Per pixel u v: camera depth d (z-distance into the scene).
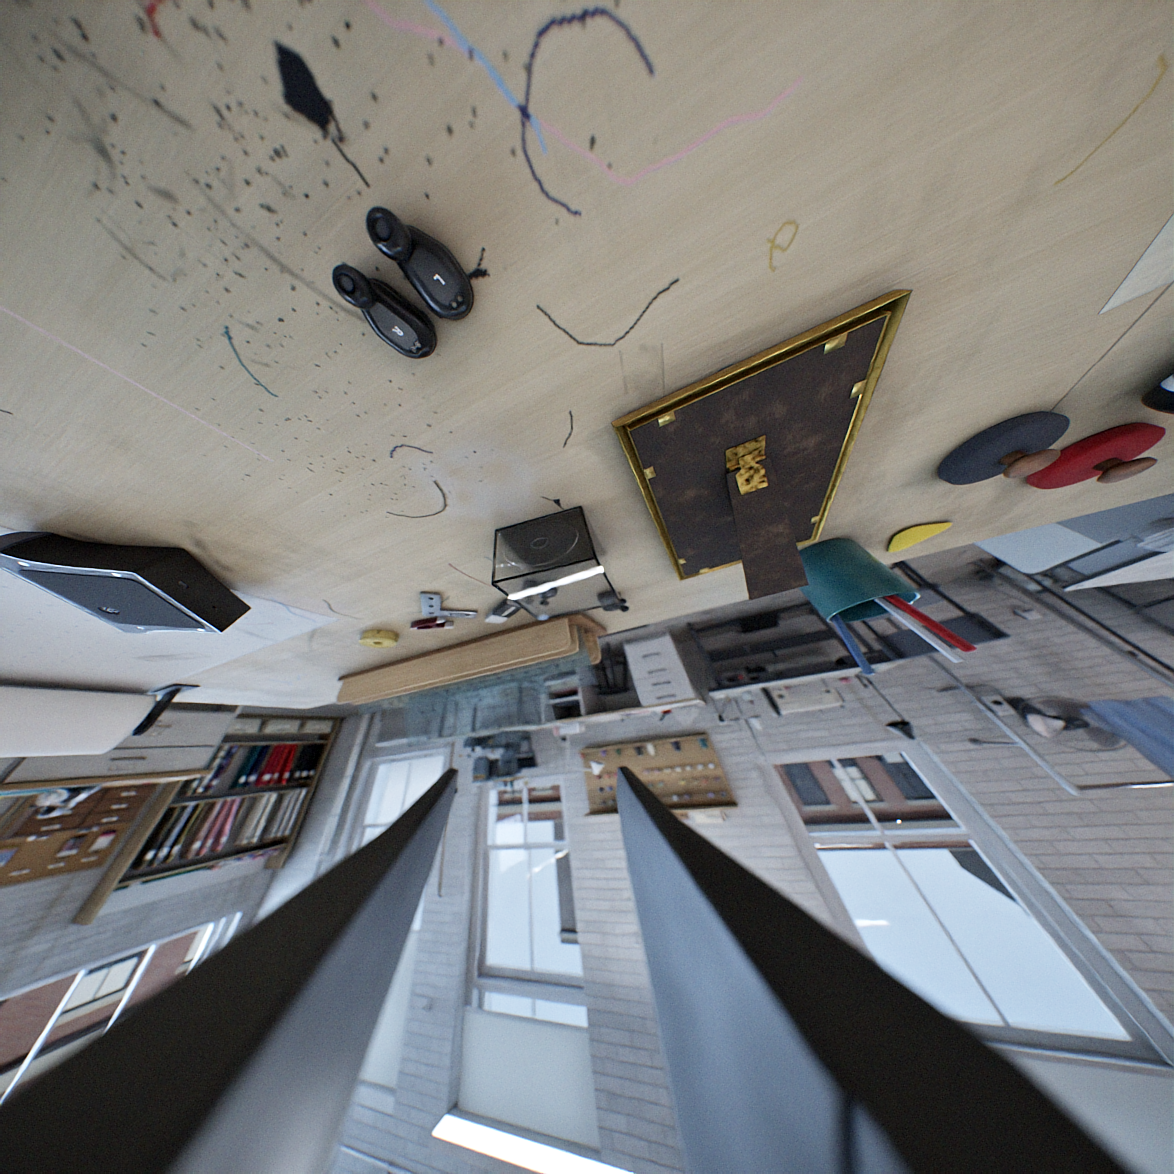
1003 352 0.166
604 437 0.184
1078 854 1.560
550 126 0.091
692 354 0.150
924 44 0.087
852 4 0.081
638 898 0.070
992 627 1.268
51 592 0.211
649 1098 1.657
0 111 0.081
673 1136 1.564
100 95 0.080
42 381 0.131
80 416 0.144
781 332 0.146
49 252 0.102
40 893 2.459
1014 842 1.656
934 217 0.117
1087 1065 1.294
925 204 0.114
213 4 0.072
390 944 0.055
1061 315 0.153
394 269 0.114
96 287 0.109
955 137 0.101
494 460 0.190
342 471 0.185
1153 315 0.158
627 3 0.077
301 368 0.137
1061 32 0.087
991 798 1.772
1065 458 0.234
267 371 0.137
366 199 0.099
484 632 0.433
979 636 1.284
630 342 0.142
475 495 0.213
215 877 3.189
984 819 1.799
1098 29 0.088
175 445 0.161
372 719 4.383
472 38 0.079
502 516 0.234
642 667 2.574
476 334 0.133
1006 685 2.011
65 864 2.580
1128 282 0.143
